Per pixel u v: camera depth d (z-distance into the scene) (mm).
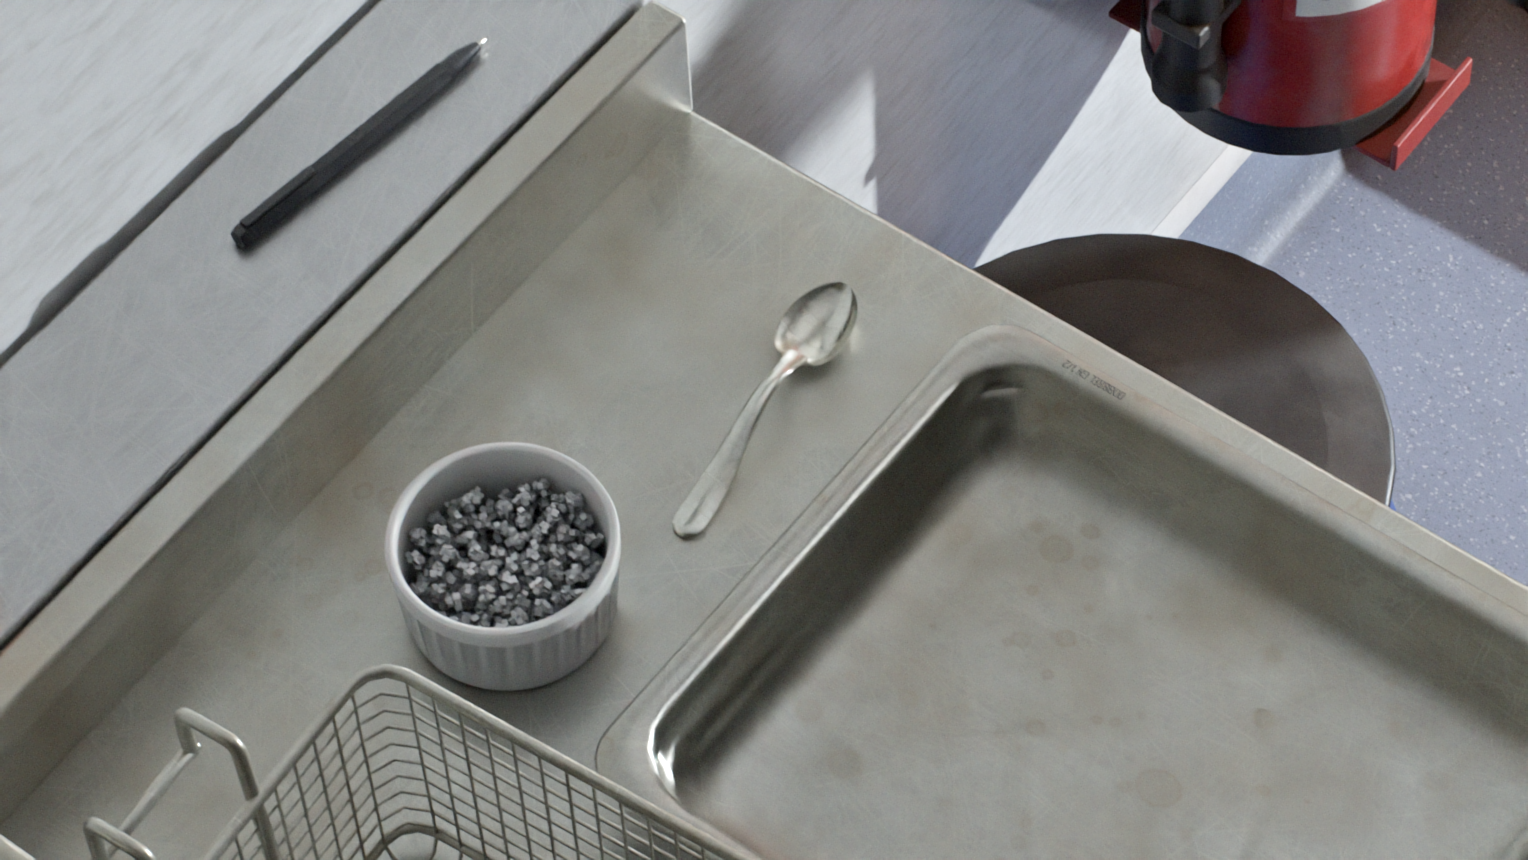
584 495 1720
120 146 1734
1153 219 2779
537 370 1799
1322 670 1709
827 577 1715
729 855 1521
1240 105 2441
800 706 1704
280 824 1566
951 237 2512
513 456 1723
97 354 1733
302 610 1734
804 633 1712
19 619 1662
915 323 1810
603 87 1807
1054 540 1746
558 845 1670
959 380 1745
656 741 1654
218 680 1715
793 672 1708
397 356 1763
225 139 1799
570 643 1694
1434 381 2897
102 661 1683
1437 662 1698
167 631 1715
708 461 1772
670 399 1790
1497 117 3026
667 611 1731
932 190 2454
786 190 1851
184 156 1779
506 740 1698
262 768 1692
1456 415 2881
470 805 1623
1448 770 1681
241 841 1673
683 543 1749
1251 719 1696
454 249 1761
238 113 1797
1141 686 1706
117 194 1750
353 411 1755
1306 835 1666
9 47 1634
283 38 1797
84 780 1690
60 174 1708
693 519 1751
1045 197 2604
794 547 1699
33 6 1634
